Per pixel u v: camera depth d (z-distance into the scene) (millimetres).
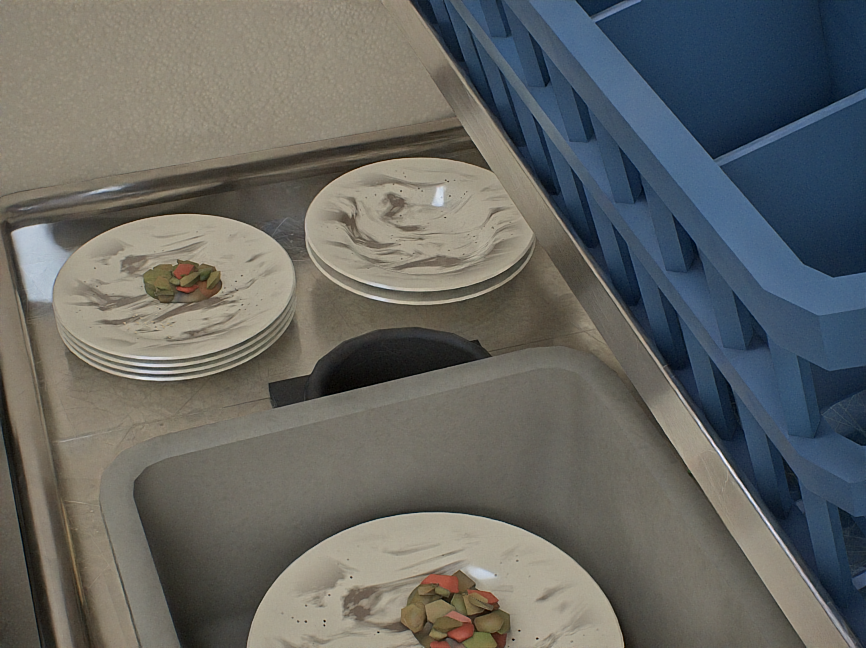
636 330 570
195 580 1200
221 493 1169
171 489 1151
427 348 1436
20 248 1597
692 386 574
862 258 518
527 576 1178
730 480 520
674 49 562
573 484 1252
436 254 1589
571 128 554
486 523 1211
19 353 1387
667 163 434
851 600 494
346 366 1417
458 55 758
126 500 1099
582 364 1215
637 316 607
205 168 1618
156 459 1134
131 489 1111
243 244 1570
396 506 1235
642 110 454
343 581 1175
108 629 1238
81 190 1587
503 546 1197
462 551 1198
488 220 1603
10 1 1505
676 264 495
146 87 1606
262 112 1667
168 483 1147
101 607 1256
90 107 1599
